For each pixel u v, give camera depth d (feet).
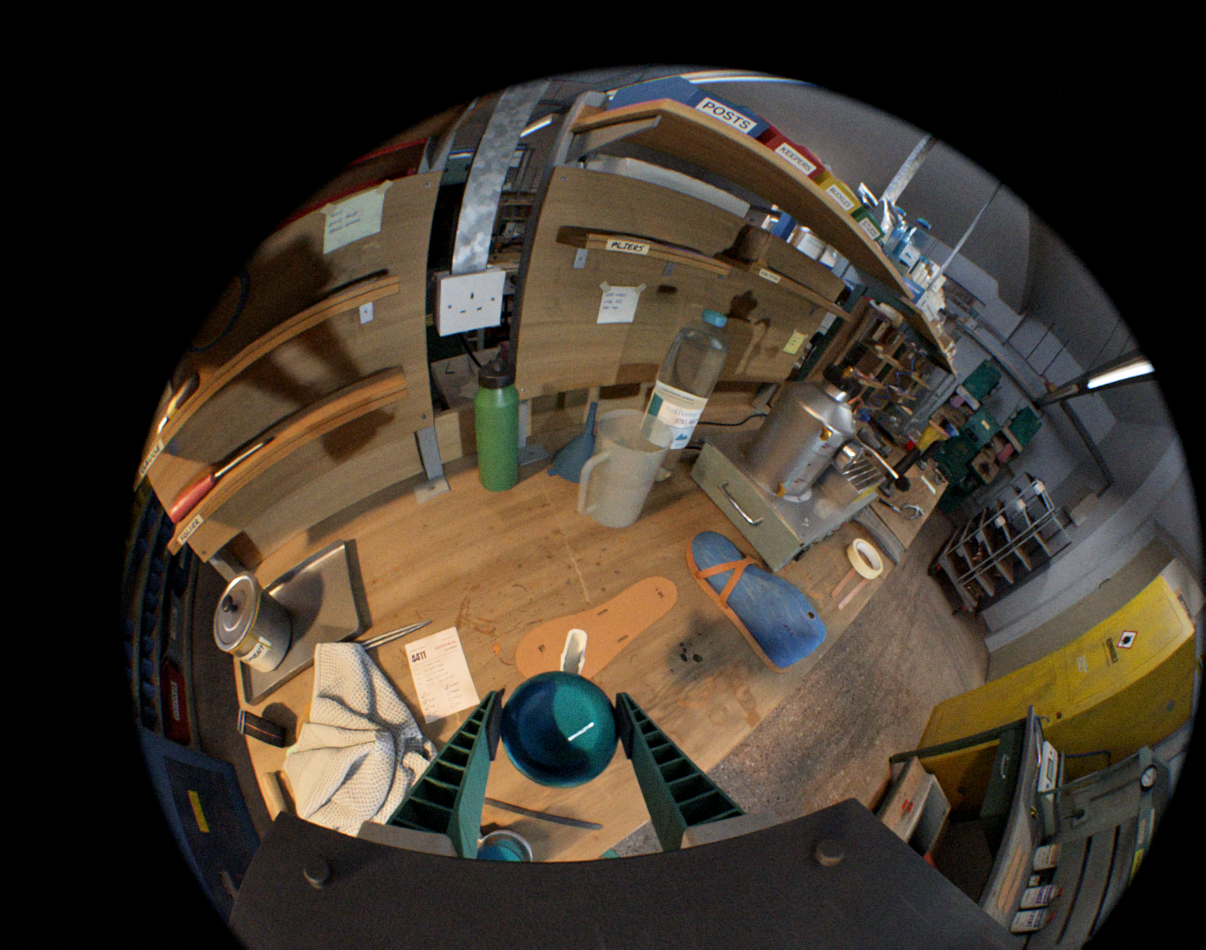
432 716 1.069
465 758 0.309
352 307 0.388
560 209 0.606
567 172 0.430
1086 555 4.273
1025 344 5.436
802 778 4.352
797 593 1.439
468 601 1.323
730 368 2.152
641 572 1.662
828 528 1.762
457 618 1.275
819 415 1.309
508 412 1.224
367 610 1.131
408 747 0.948
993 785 2.369
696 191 0.853
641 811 1.167
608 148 5.791
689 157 0.456
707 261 0.966
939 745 4.028
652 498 1.917
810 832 0.177
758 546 1.884
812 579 2.042
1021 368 5.869
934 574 8.577
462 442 1.561
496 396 1.134
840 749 4.759
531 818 1.031
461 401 2.132
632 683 1.400
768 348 2.120
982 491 11.794
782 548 1.756
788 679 1.647
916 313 1.631
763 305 1.649
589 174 0.474
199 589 1.791
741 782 4.090
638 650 1.475
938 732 4.995
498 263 3.910
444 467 1.580
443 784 0.246
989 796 2.294
